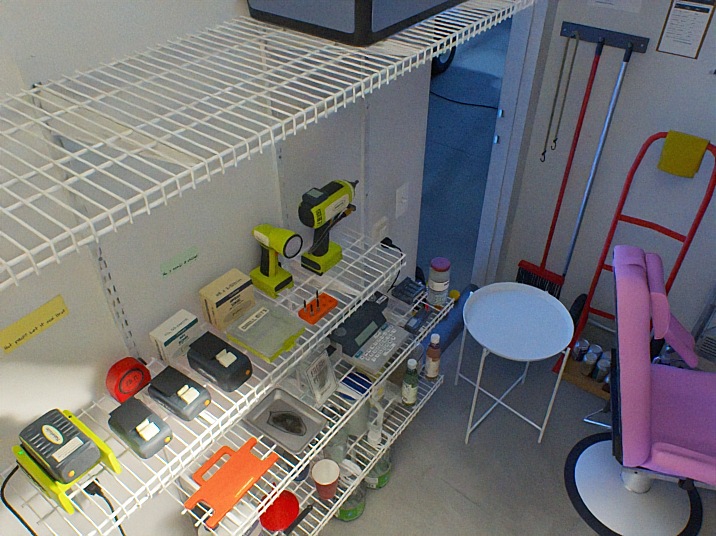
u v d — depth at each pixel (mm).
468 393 2887
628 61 2422
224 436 1643
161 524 1625
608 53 2491
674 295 2877
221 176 1293
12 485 1158
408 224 2163
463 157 4724
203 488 1508
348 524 2372
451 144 4895
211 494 1496
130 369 1192
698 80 2336
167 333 1258
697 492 2469
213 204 1306
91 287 1127
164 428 1127
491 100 5585
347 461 2057
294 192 1529
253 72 1250
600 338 3179
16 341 1040
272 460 1572
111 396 1225
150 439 1107
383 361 1826
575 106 2696
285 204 1497
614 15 2402
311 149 1517
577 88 2648
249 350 1324
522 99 2709
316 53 984
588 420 2502
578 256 3101
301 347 1340
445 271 1964
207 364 1226
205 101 851
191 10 1068
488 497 2465
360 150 1706
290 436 1642
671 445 1874
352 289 1493
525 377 2967
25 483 1182
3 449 1108
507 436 2697
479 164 4637
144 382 1240
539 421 2761
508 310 2476
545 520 2389
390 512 2412
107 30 956
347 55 976
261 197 1430
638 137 2594
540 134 2875
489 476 2540
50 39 889
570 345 3091
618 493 2417
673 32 2298
